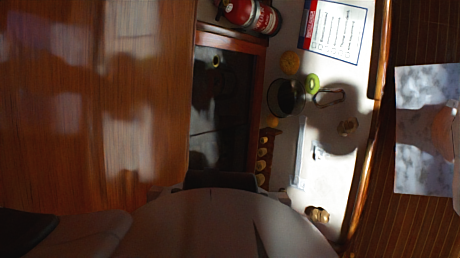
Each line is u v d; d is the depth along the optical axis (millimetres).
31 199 115
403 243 1296
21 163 107
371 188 1438
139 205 264
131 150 238
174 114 356
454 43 1022
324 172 784
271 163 852
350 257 1025
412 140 716
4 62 91
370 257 1452
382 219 1393
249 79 919
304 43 788
